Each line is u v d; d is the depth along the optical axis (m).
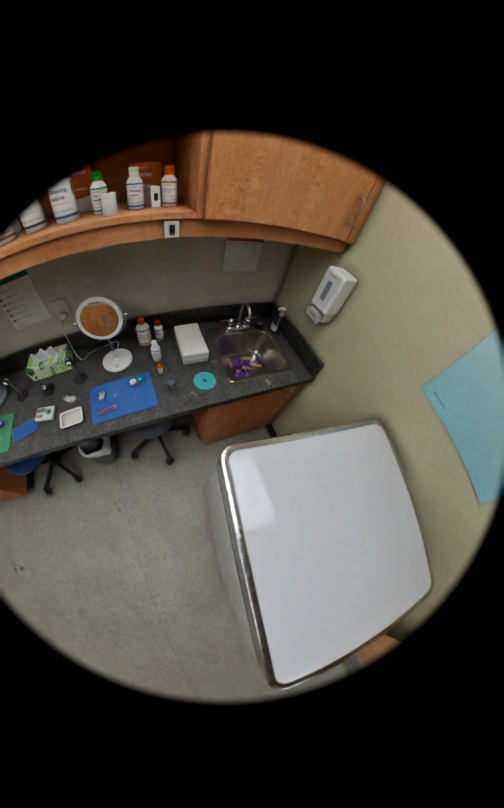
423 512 0.572
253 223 0.464
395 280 0.490
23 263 0.315
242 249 0.788
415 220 0.332
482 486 0.355
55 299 0.656
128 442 1.526
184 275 0.824
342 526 0.504
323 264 0.736
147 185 0.363
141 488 1.383
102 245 0.385
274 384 0.966
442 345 0.424
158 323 0.911
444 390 0.452
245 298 1.068
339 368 0.863
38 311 0.655
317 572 0.439
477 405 0.359
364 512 0.529
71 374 0.841
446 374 0.434
